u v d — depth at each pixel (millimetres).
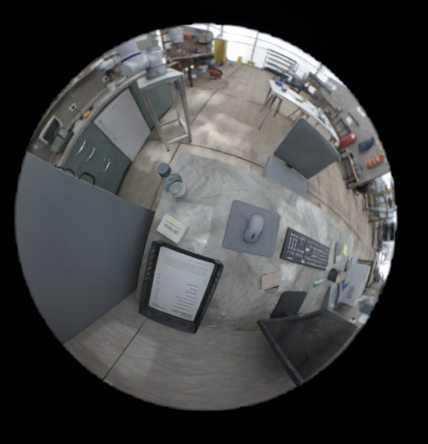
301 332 157
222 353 225
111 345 106
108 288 257
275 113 1306
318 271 396
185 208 431
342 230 422
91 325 122
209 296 366
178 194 337
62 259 93
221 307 387
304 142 475
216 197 436
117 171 1005
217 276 365
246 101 1431
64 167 343
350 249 402
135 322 267
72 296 97
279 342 145
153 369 95
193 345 252
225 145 1274
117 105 523
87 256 174
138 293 389
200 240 418
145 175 1225
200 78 1594
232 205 429
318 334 105
